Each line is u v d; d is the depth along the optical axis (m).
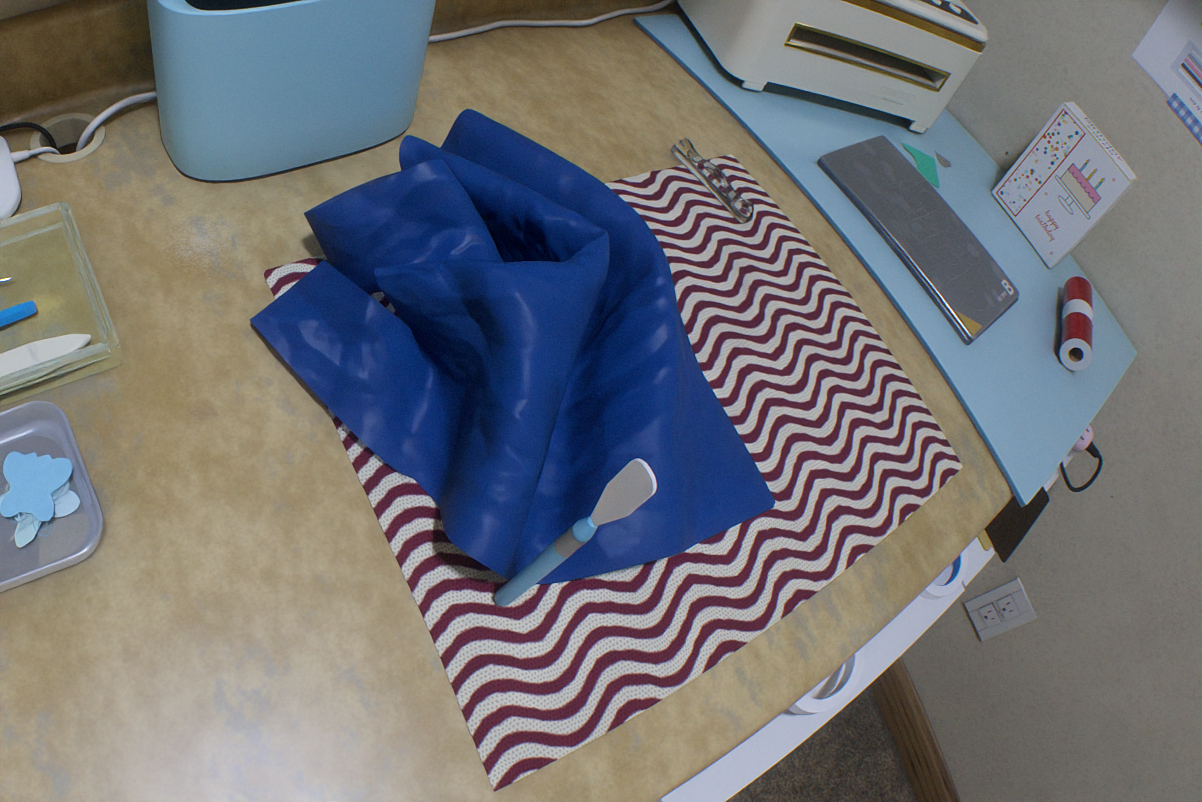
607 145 0.539
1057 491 0.545
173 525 0.393
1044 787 0.538
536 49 0.610
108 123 0.564
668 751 0.312
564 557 0.283
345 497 0.397
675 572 0.360
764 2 0.499
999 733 0.637
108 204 0.516
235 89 0.449
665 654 0.337
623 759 0.313
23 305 0.450
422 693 0.341
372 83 0.478
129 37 0.544
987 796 0.645
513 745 0.322
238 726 0.338
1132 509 0.429
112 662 0.356
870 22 0.472
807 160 0.529
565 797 0.307
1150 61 0.302
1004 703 0.632
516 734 0.325
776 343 0.433
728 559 0.360
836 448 0.390
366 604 0.366
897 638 0.424
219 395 0.432
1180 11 0.243
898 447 0.386
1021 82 0.480
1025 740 0.586
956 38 0.449
